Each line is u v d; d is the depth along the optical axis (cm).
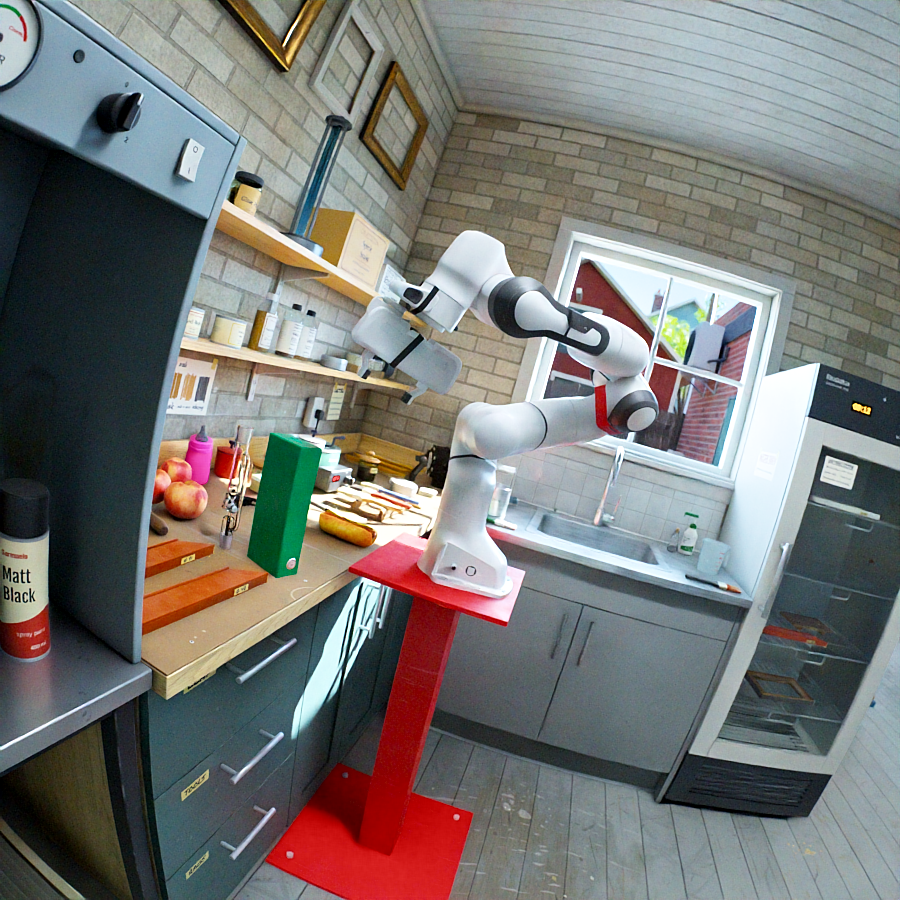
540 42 167.3
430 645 105.9
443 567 103.6
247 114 105.1
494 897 102.8
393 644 164.2
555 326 82.7
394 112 173.5
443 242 229.3
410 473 203.1
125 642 45.8
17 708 29.8
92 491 46.3
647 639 159.0
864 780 178.6
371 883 96.5
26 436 48.6
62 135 24.9
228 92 95.8
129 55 27.2
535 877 113.1
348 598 114.5
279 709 86.5
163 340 44.6
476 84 207.9
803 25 115.6
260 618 68.0
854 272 202.5
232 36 88.4
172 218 44.8
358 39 133.9
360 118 154.0
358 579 116.3
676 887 114.3
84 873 50.8
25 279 49.2
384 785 107.7
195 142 37.9
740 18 123.8
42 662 37.6
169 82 32.4
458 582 102.7
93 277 46.6
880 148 155.7
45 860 47.5
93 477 46.3
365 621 128.7
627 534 210.6
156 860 49.8
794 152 185.0
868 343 201.7
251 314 135.4
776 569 151.6
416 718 106.4
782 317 206.2
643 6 133.2
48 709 32.4
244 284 128.3
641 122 205.0
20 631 35.6
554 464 220.9
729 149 202.5
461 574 103.8
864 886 108.3
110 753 44.0
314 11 106.4
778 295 209.0
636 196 217.0
